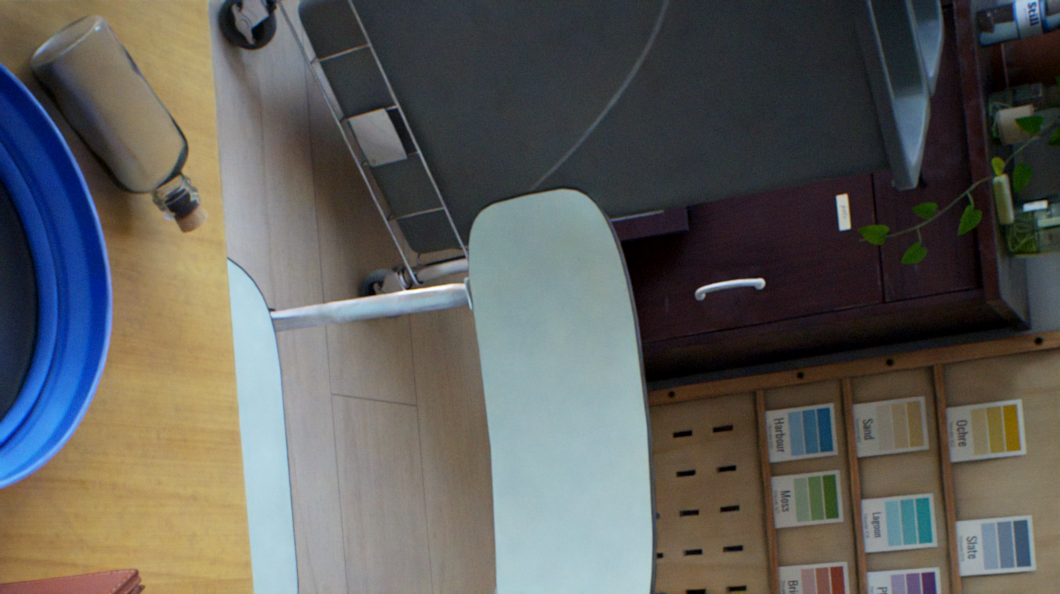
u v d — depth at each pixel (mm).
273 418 1126
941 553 2526
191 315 637
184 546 622
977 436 2475
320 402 1984
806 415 2639
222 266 660
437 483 2262
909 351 2620
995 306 2208
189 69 646
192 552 627
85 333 547
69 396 537
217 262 656
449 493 2295
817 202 2323
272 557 1116
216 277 655
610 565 1009
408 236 1995
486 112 1796
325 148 2038
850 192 2293
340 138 2076
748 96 1648
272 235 1907
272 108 1926
